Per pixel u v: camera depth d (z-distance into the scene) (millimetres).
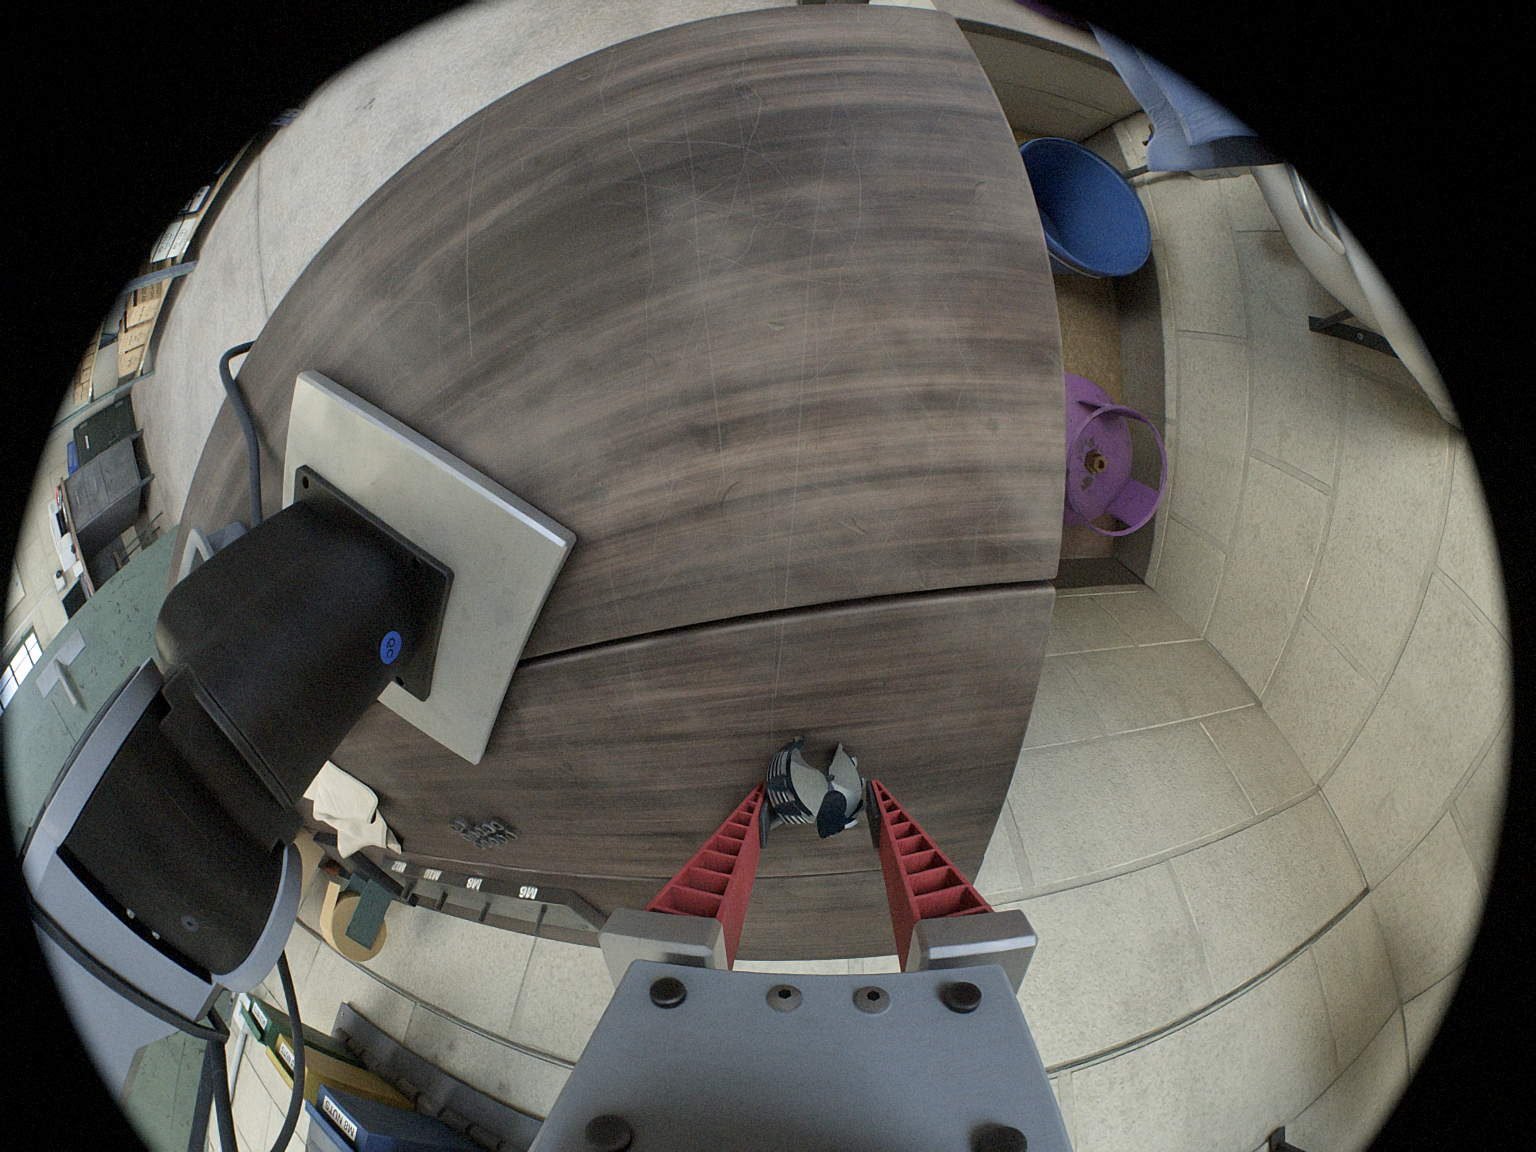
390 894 445
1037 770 493
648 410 96
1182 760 416
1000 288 63
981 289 65
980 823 207
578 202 52
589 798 216
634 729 177
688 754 185
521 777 211
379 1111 177
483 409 93
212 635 52
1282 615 329
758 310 77
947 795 192
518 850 277
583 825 237
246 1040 244
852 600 137
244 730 57
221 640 54
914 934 77
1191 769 400
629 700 166
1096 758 474
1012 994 52
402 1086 271
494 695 157
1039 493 99
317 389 68
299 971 412
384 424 84
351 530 103
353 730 207
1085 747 493
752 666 151
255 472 80
